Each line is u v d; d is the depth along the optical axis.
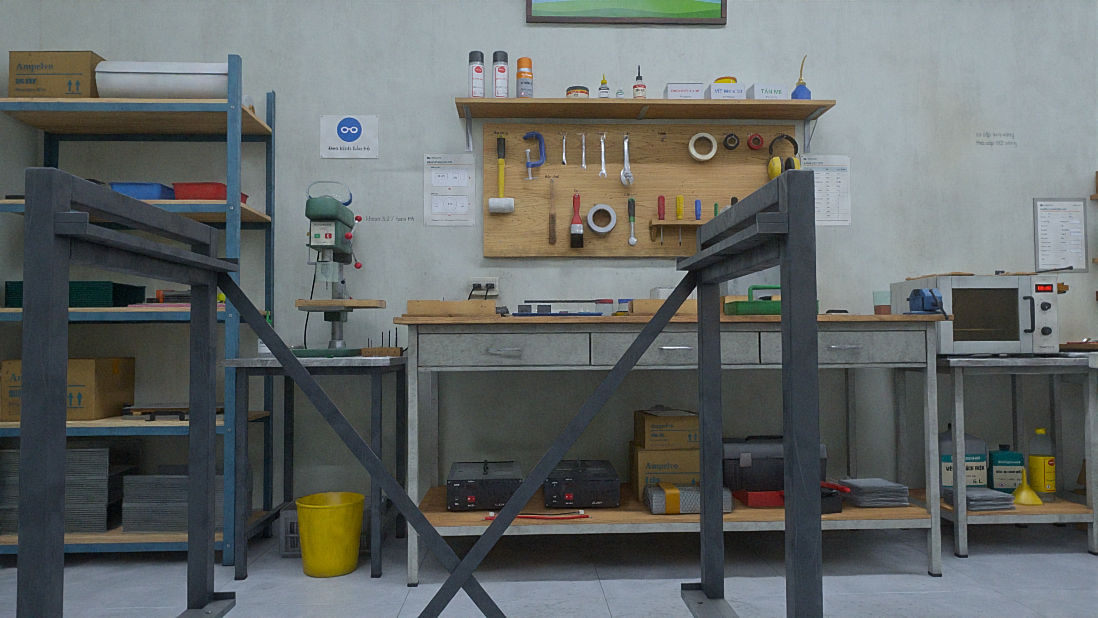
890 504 2.501
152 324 2.972
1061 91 3.154
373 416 2.434
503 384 3.017
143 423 2.564
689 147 3.014
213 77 2.648
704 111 2.985
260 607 2.150
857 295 3.087
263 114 3.021
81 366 2.634
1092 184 3.144
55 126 2.880
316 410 2.984
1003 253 3.118
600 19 3.064
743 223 0.699
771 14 3.118
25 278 0.547
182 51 3.018
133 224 0.682
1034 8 3.164
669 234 3.036
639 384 3.038
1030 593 2.226
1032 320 2.623
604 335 2.375
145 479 2.627
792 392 0.566
